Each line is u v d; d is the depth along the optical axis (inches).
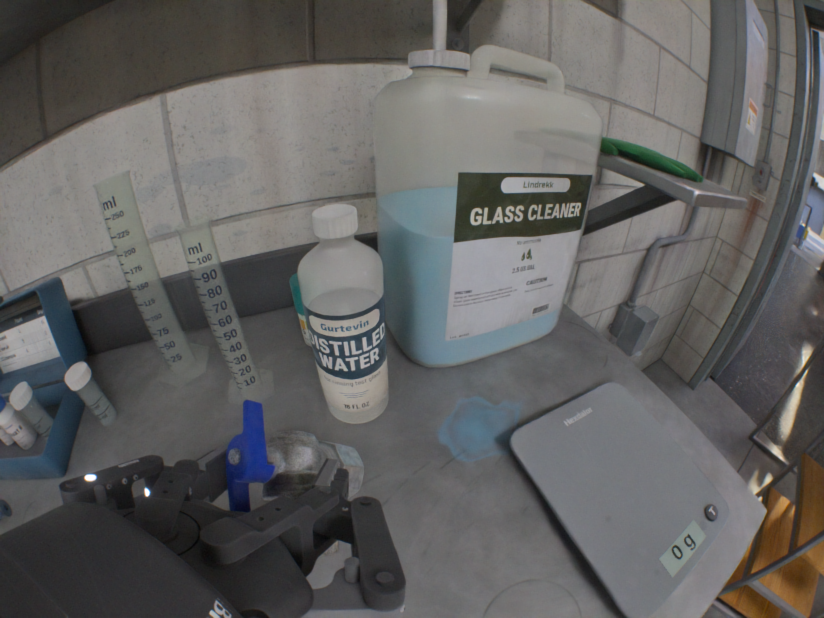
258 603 2.16
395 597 2.61
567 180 11.05
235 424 12.08
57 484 7.67
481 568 7.88
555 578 7.28
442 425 12.44
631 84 19.96
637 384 13.61
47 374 10.70
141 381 13.45
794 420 39.60
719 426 44.98
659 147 25.36
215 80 11.93
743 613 14.33
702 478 8.33
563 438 10.87
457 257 11.42
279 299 18.25
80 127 9.53
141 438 10.79
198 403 12.77
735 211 37.99
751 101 19.34
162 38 9.26
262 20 10.96
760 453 36.87
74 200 11.36
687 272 44.43
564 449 10.48
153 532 2.57
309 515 4.07
